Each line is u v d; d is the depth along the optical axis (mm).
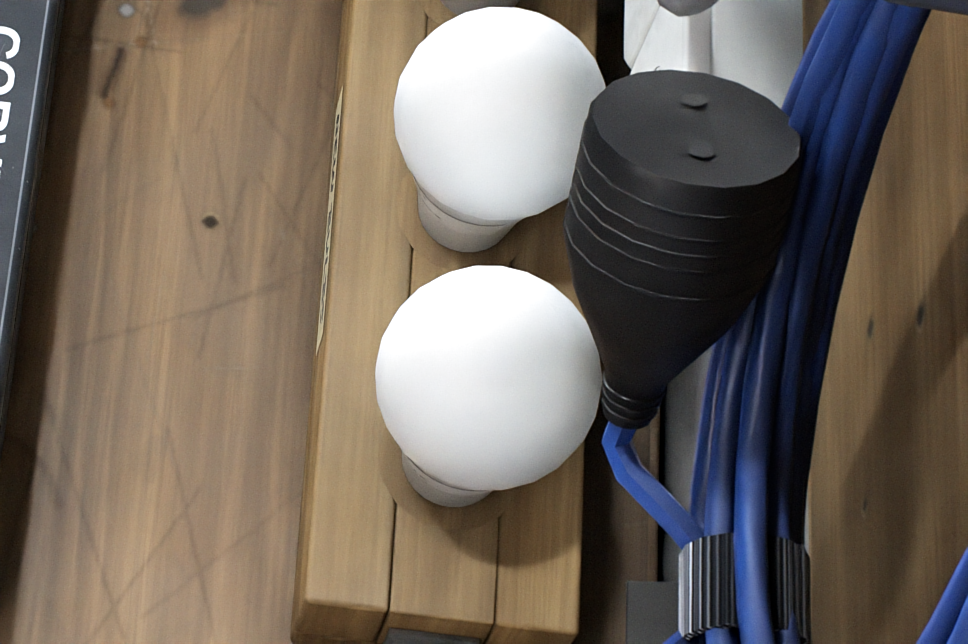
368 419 885
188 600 899
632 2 877
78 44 996
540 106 828
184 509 914
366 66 947
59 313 945
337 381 890
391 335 810
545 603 860
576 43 847
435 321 796
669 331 552
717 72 783
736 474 576
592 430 938
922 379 602
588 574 913
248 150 980
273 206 970
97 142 977
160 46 998
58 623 892
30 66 914
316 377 916
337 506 870
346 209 920
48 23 923
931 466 588
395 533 867
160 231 962
